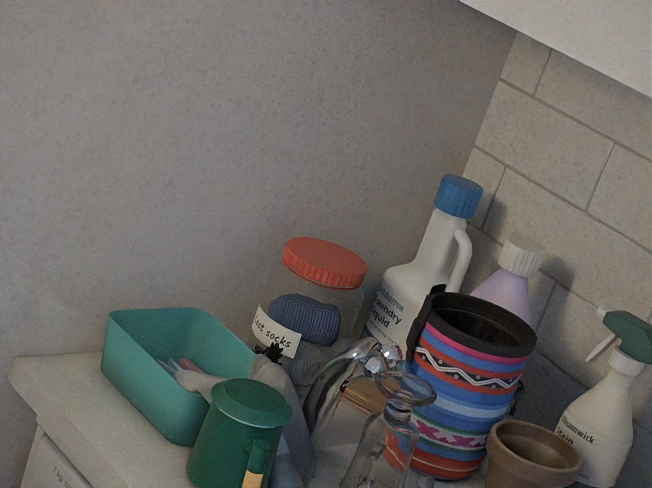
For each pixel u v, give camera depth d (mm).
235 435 1490
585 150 1868
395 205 1971
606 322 1683
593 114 1858
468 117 1978
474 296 1819
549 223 1912
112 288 1723
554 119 1906
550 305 1910
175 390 1580
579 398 1714
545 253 1917
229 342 1743
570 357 1885
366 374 1603
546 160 1916
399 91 1869
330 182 1869
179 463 1567
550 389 1909
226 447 1495
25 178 1569
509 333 1743
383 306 1937
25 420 1737
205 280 1813
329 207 1891
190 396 1568
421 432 1682
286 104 1756
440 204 1874
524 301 1788
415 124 1918
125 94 1599
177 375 1596
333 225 1912
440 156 1980
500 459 1628
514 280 1787
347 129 1842
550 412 1910
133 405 1655
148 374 1619
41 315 1675
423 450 1687
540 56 1924
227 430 1491
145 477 1518
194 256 1782
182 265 1776
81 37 1528
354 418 1804
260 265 1862
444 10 1849
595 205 1856
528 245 1785
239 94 1702
